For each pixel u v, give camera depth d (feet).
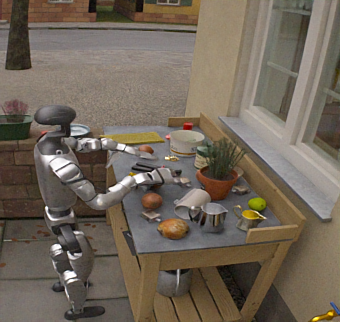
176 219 4.526
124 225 7.750
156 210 4.995
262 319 6.111
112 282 7.048
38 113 4.353
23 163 7.922
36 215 8.722
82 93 18.220
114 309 6.393
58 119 4.360
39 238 8.100
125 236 7.407
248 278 6.717
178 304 5.815
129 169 5.991
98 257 7.704
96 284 6.958
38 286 6.743
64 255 6.119
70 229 5.132
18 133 7.599
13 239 7.954
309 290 4.848
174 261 4.487
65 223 5.192
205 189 5.241
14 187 8.233
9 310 6.081
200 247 4.338
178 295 5.954
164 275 5.773
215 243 4.423
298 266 5.157
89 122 14.739
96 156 8.199
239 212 5.069
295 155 5.703
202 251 4.475
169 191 5.463
